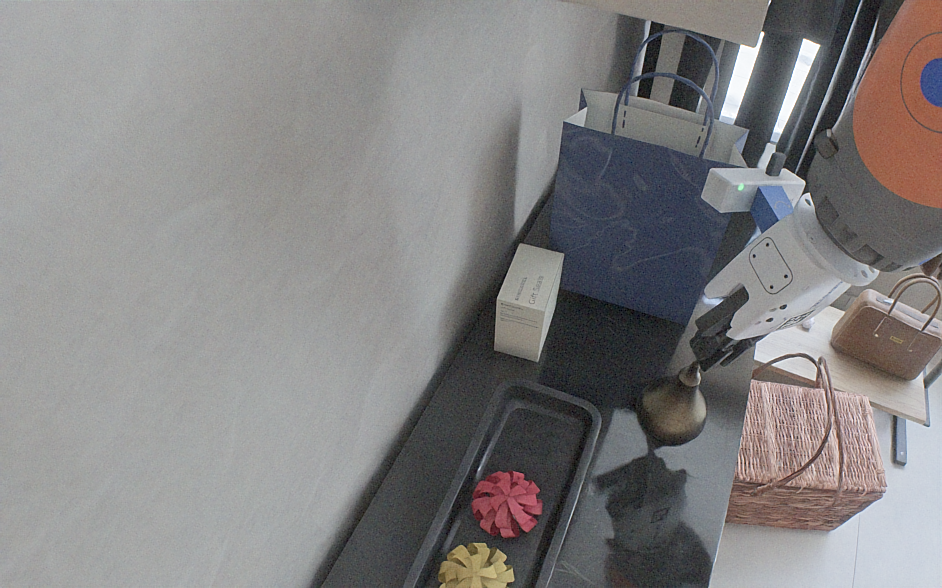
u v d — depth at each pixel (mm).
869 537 1320
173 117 199
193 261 236
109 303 198
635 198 557
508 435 558
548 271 589
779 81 874
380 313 440
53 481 190
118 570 237
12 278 154
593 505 513
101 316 196
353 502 513
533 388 567
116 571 236
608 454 547
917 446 1493
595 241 618
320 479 431
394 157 378
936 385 1638
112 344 205
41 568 190
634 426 567
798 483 1172
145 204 201
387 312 452
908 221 264
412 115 381
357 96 312
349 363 417
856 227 291
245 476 328
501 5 455
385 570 472
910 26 220
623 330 648
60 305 176
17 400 167
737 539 1347
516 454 544
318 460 418
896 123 243
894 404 1387
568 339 639
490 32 454
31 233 157
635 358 622
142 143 189
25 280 159
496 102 524
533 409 576
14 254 152
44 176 155
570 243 634
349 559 477
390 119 356
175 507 270
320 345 368
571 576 469
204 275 246
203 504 294
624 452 548
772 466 1202
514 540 488
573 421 566
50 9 134
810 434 1260
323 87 281
